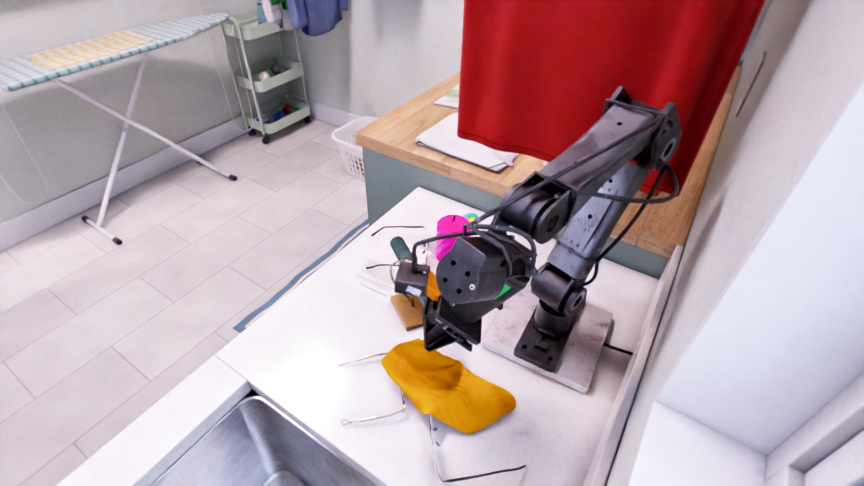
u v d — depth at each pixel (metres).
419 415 0.709
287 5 2.516
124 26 2.448
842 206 0.285
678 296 0.652
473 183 1.090
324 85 3.318
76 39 2.288
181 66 2.794
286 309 0.873
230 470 0.798
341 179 2.891
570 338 0.805
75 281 2.182
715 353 0.398
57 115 2.342
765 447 0.423
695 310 0.464
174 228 2.499
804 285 0.325
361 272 0.952
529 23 0.735
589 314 0.848
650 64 0.684
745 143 0.649
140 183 2.835
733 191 0.562
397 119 1.294
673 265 0.831
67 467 1.513
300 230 2.493
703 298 0.448
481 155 1.123
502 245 0.492
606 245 0.975
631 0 0.639
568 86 0.758
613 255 0.978
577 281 0.712
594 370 0.773
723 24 0.612
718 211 0.622
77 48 2.105
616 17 0.660
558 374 0.748
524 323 0.830
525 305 0.864
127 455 0.657
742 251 0.367
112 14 2.380
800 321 0.340
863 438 0.322
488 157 1.116
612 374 0.767
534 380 0.758
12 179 2.279
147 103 2.705
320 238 2.442
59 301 2.082
